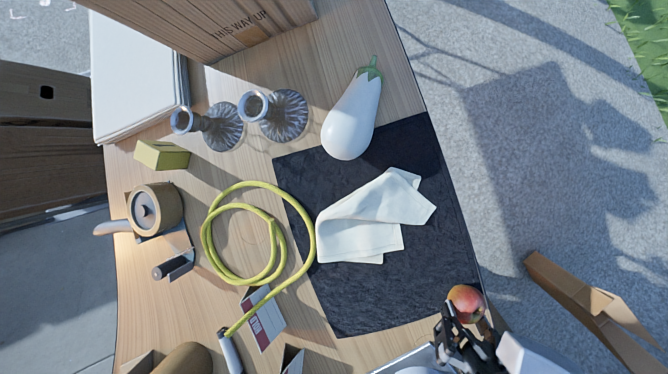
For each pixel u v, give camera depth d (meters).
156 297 0.295
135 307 0.292
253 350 0.281
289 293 0.301
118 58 0.340
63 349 0.907
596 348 0.864
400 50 0.361
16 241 0.997
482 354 0.166
